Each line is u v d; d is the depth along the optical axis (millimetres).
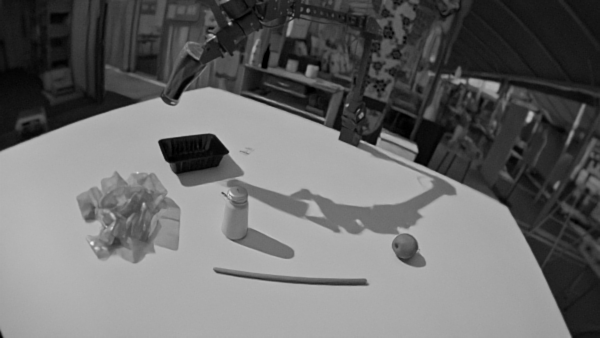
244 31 497
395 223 641
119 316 239
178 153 662
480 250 603
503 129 3479
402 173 959
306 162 827
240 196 417
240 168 690
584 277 1597
